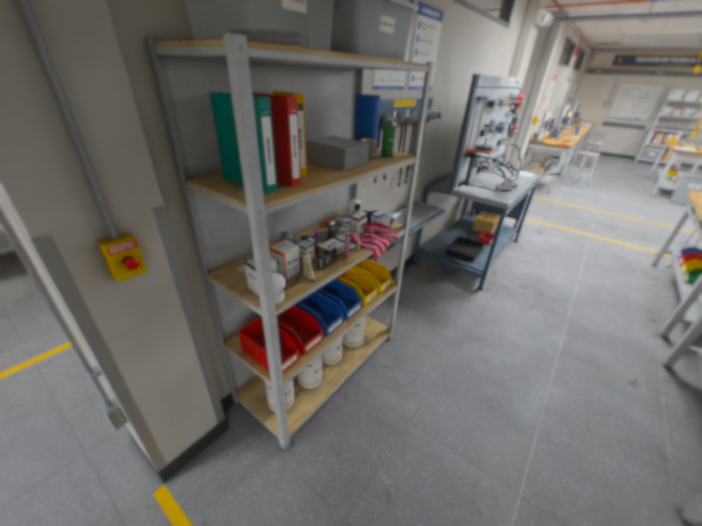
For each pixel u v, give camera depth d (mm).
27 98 746
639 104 8541
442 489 1553
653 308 2918
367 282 2028
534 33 3714
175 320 1266
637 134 8805
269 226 1629
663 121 8393
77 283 956
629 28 5565
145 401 1286
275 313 1220
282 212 1667
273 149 1042
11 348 2186
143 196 1016
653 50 8031
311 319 1657
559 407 1977
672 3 3841
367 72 1823
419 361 2248
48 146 803
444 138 3001
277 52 851
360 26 1171
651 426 1893
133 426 1281
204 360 1457
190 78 1100
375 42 1263
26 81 736
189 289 1396
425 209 2821
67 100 801
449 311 2748
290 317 1783
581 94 9191
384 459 1662
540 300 2948
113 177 935
